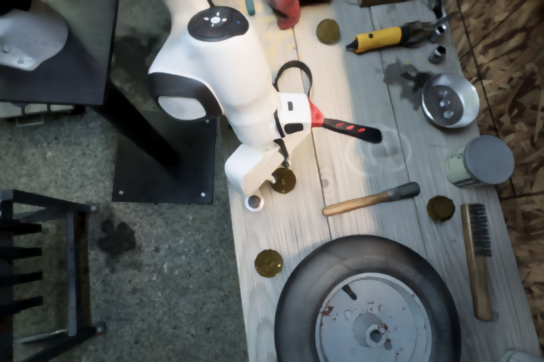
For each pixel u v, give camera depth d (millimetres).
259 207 586
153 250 1405
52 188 1414
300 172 628
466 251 624
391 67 697
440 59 686
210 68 312
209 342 1354
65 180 1426
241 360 1353
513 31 592
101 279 1360
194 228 1442
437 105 675
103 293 1350
